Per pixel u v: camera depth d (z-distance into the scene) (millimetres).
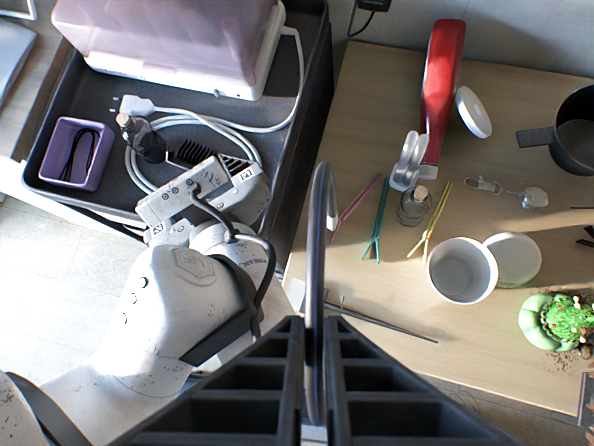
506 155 627
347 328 116
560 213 599
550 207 602
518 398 550
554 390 547
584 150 612
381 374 97
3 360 1425
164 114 640
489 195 616
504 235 560
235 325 324
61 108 642
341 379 91
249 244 417
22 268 1496
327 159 656
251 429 87
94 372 344
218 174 425
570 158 556
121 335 319
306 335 117
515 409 1225
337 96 679
